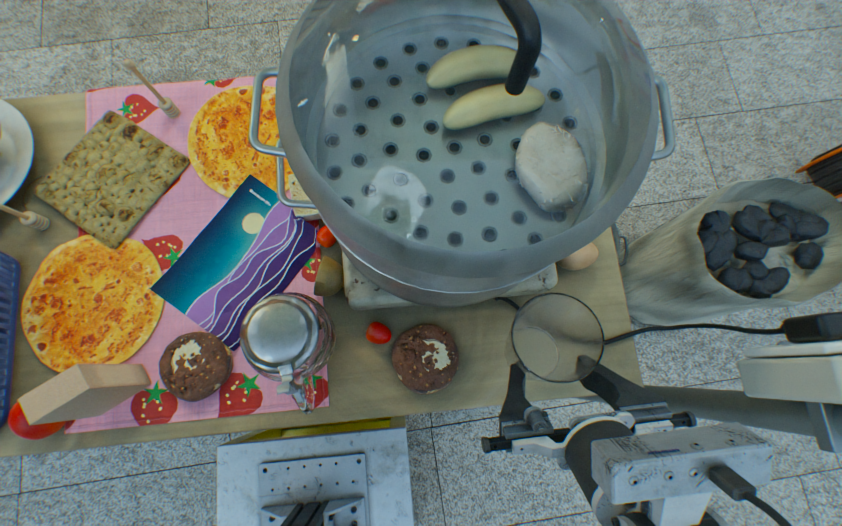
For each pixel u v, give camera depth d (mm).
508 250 294
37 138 628
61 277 578
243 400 553
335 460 800
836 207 968
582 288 595
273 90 647
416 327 565
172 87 647
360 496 788
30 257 590
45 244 594
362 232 304
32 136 629
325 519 717
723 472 223
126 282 579
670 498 233
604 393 403
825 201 980
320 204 312
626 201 317
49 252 592
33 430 500
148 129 633
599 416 337
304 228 593
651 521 251
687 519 243
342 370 565
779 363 368
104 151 616
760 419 427
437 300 453
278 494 786
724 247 966
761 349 390
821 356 338
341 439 818
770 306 949
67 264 583
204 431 546
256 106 360
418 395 560
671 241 1022
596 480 245
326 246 583
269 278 587
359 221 300
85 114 638
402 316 582
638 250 1178
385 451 815
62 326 565
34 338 561
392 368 567
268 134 630
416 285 383
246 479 800
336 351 570
